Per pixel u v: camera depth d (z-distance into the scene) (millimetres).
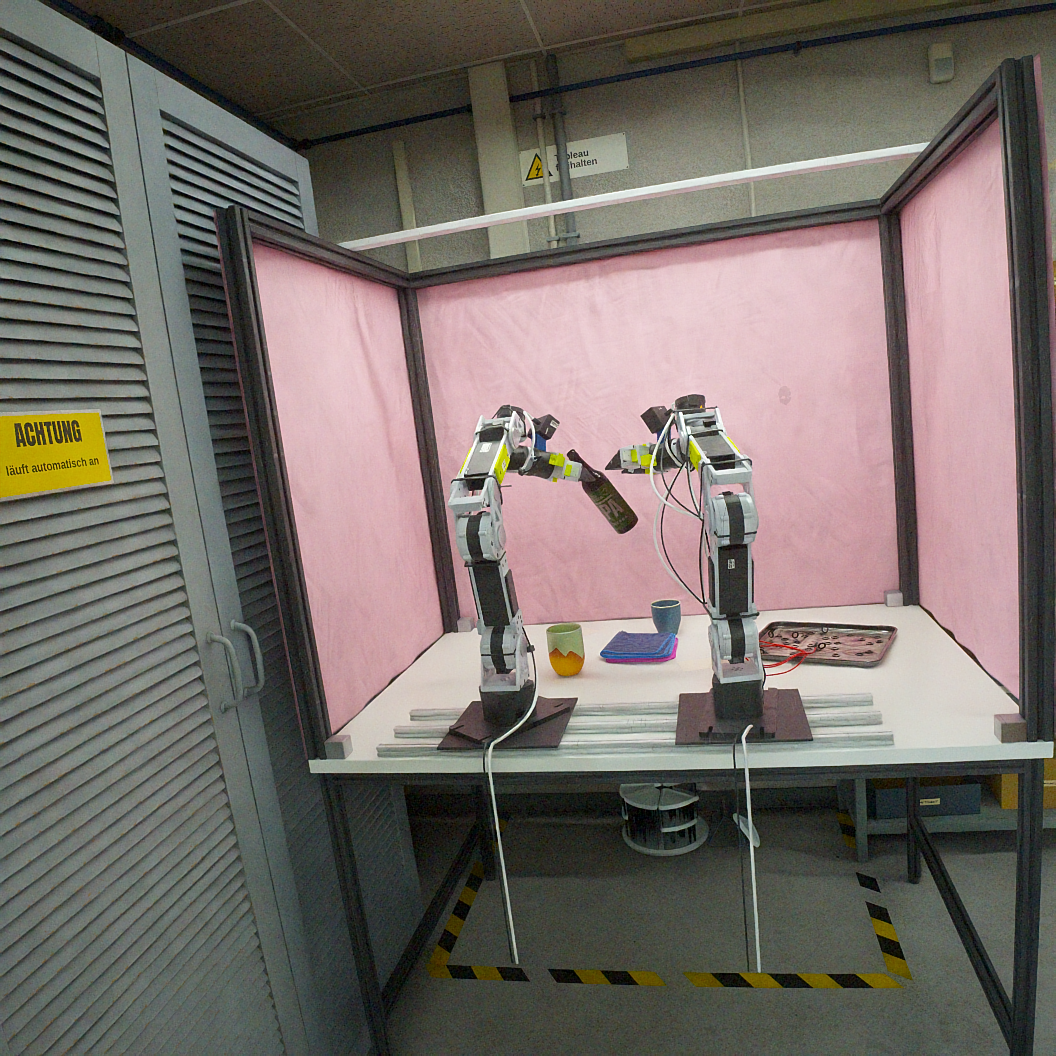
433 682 1871
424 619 2172
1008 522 1348
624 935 2089
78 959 987
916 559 1981
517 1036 1775
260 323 1383
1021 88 1053
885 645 1735
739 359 2030
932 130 2194
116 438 1155
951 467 1641
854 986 1790
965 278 1448
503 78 2344
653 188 1601
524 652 1485
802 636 1867
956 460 1608
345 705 1672
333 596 1658
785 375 2013
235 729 1374
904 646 1713
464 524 1390
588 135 2386
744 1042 1674
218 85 2257
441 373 2210
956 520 1640
